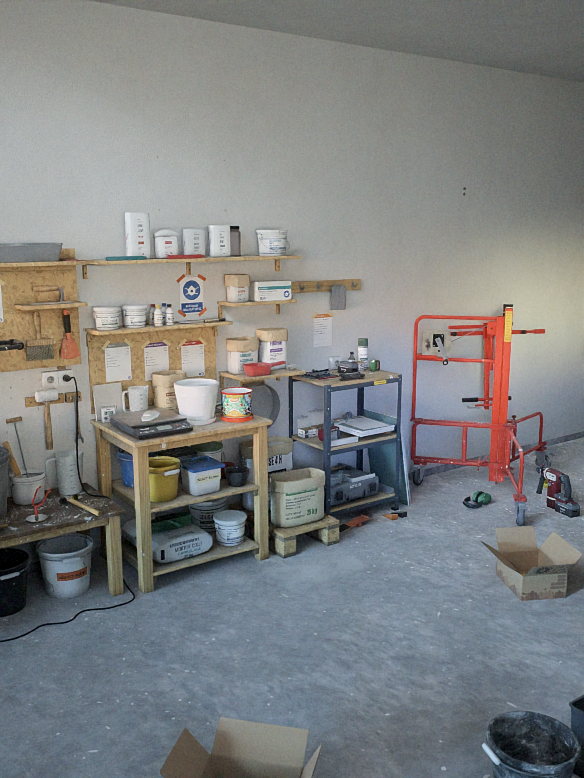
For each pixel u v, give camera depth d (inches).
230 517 171.50
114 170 162.86
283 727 102.18
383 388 215.82
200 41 169.07
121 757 108.39
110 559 154.49
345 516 198.90
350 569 167.88
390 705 120.00
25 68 149.76
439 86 209.74
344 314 203.81
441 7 160.02
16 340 149.70
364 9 161.29
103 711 118.75
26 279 154.85
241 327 186.60
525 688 124.32
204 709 119.16
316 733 113.40
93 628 143.48
